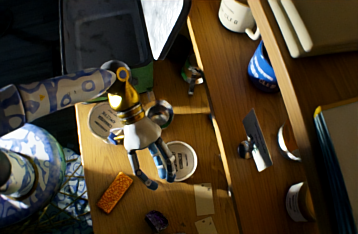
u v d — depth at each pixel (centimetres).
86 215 141.1
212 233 82.8
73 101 57.4
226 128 54.0
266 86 53.5
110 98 67.1
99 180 85.8
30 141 96.6
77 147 178.5
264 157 45.2
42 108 52.5
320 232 23.1
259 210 49.8
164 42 69.9
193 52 91.8
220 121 54.4
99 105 81.8
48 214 140.4
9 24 201.5
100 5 97.2
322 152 23.2
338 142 20.8
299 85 25.1
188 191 86.4
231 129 54.0
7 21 201.5
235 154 52.6
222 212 85.0
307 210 43.3
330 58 26.3
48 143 97.3
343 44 24.2
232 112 55.0
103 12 100.9
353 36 23.3
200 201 85.5
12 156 83.6
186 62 90.7
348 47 25.2
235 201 50.2
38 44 199.0
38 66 193.7
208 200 85.7
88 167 86.8
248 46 59.7
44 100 52.3
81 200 144.0
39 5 209.9
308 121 24.1
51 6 209.9
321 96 24.9
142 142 65.4
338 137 20.9
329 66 26.0
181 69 97.8
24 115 49.5
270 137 54.0
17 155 85.4
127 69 64.5
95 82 59.5
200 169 88.6
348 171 20.1
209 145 91.0
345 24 23.6
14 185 81.5
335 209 21.7
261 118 55.0
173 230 82.7
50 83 54.0
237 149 52.9
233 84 56.8
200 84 97.0
